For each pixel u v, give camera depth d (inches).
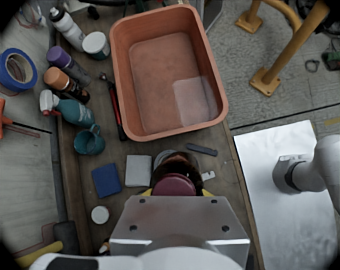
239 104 62.33
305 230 28.04
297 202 29.08
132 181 24.53
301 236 27.92
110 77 28.81
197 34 23.72
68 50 29.92
